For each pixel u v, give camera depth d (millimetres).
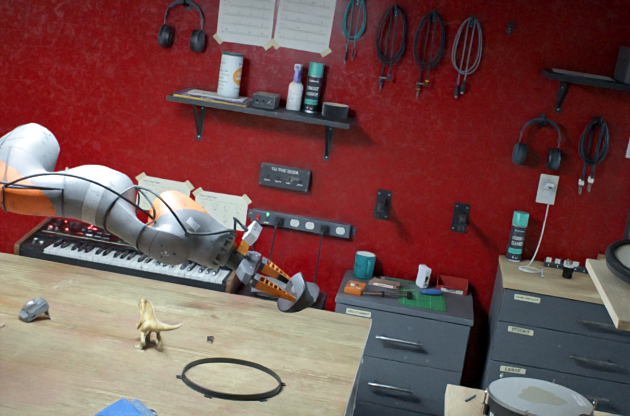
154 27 4187
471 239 4197
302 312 3458
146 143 4289
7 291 3238
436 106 4107
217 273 3958
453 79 4077
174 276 3889
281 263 4320
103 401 2543
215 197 4297
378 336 3861
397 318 3880
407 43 4071
